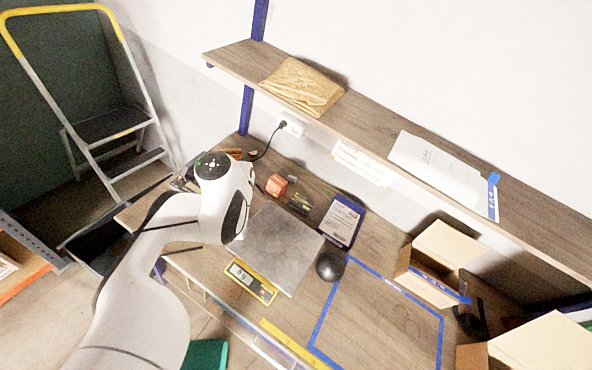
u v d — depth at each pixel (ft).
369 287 3.230
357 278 3.266
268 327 2.628
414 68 2.596
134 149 7.109
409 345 2.900
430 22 2.313
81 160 6.001
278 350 2.879
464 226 3.407
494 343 2.681
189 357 2.650
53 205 5.568
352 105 2.763
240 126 4.291
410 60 2.571
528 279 3.399
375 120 2.688
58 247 3.758
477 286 3.703
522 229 2.162
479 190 2.208
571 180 2.493
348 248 3.377
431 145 2.489
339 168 3.925
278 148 4.354
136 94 5.657
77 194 5.862
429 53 2.455
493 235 3.269
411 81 2.682
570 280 3.111
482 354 2.675
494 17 2.090
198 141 5.510
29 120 4.667
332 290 3.072
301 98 2.483
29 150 4.942
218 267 2.886
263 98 3.859
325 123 2.390
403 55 2.576
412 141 2.487
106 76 5.415
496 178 2.491
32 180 5.303
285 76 2.596
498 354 2.723
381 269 3.449
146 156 5.287
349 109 2.688
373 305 3.090
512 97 2.337
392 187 3.628
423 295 3.292
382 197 3.833
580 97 2.117
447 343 3.036
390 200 3.788
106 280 1.073
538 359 2.537
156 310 0.912
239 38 3.439
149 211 1.468
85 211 5.664
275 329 2.634
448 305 3.173
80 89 5.115
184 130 5.534
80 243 4.074
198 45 3.883
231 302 2.688
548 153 2.455
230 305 2.667
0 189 4.887
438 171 2.228
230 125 4.637
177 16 3.754
